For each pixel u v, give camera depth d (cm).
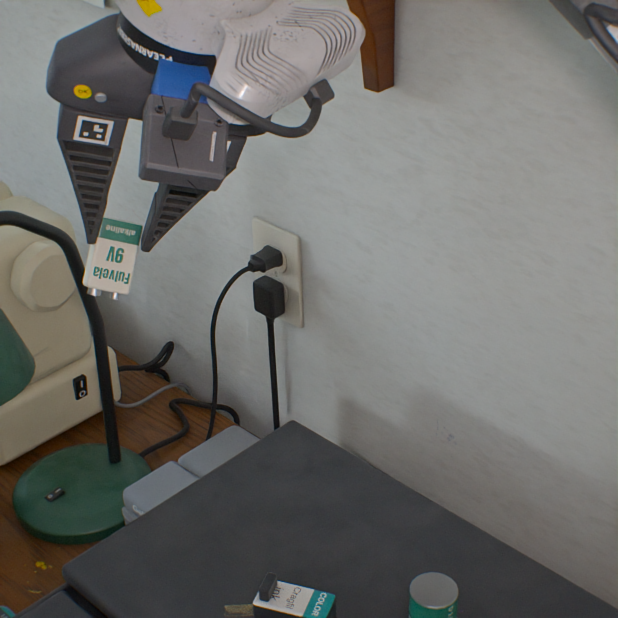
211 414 123.8
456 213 99.6
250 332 130.5
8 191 127.1
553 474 104.3
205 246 129.9
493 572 89.2
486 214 97.1
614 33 38.8
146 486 108.3
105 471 123.3
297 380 127.7
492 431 107.9
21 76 144.0
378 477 99.3
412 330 110.2
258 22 50.3
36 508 118.9
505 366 103.0
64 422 131.4
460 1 89.8
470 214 98.4
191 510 96.5
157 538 93.7
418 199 102.2
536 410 102.5
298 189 113.8
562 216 91.4
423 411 114.0
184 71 51.9
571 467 102.3
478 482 112.4
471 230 99.1
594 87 84.3
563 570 108.8
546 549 109.3
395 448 119.9
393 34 95.9
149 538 93.8
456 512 116.9
